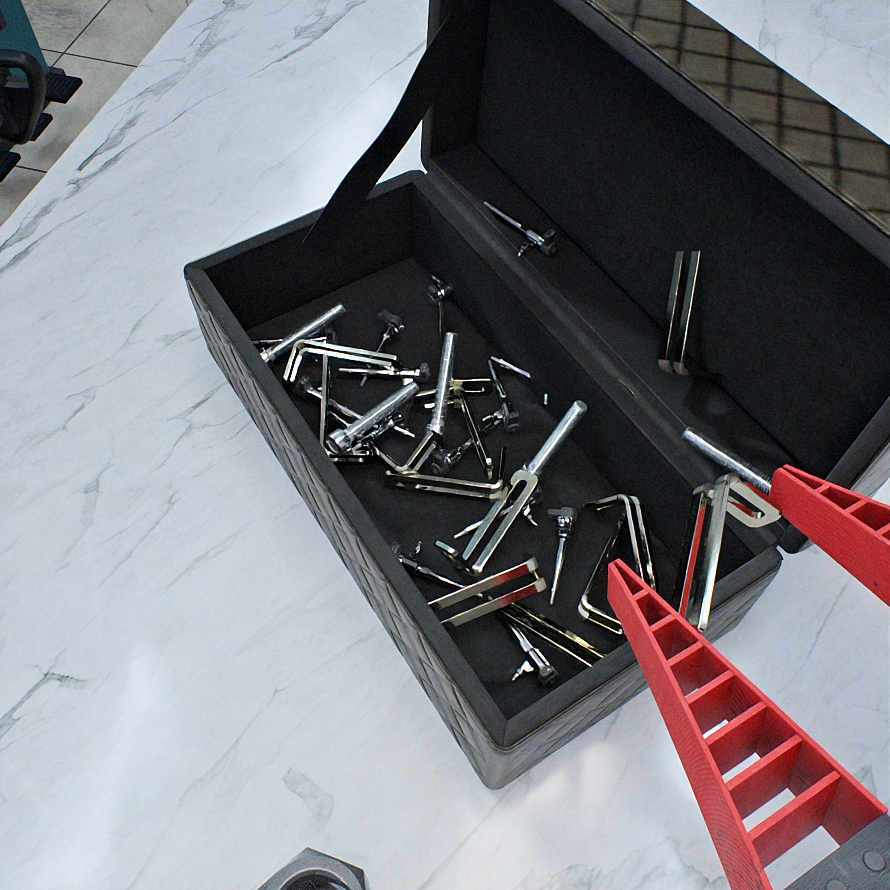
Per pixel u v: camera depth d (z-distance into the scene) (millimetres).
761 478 373
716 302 388
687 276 397
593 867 368
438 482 442
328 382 477
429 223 508
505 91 457
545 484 457
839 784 209
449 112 480
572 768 390
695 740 220
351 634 423
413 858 370
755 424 401
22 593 434
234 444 483
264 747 394
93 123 633
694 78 312
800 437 379
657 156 382
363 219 503
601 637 412
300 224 482
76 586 436
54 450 480
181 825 376
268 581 438
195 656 417
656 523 437
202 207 586
